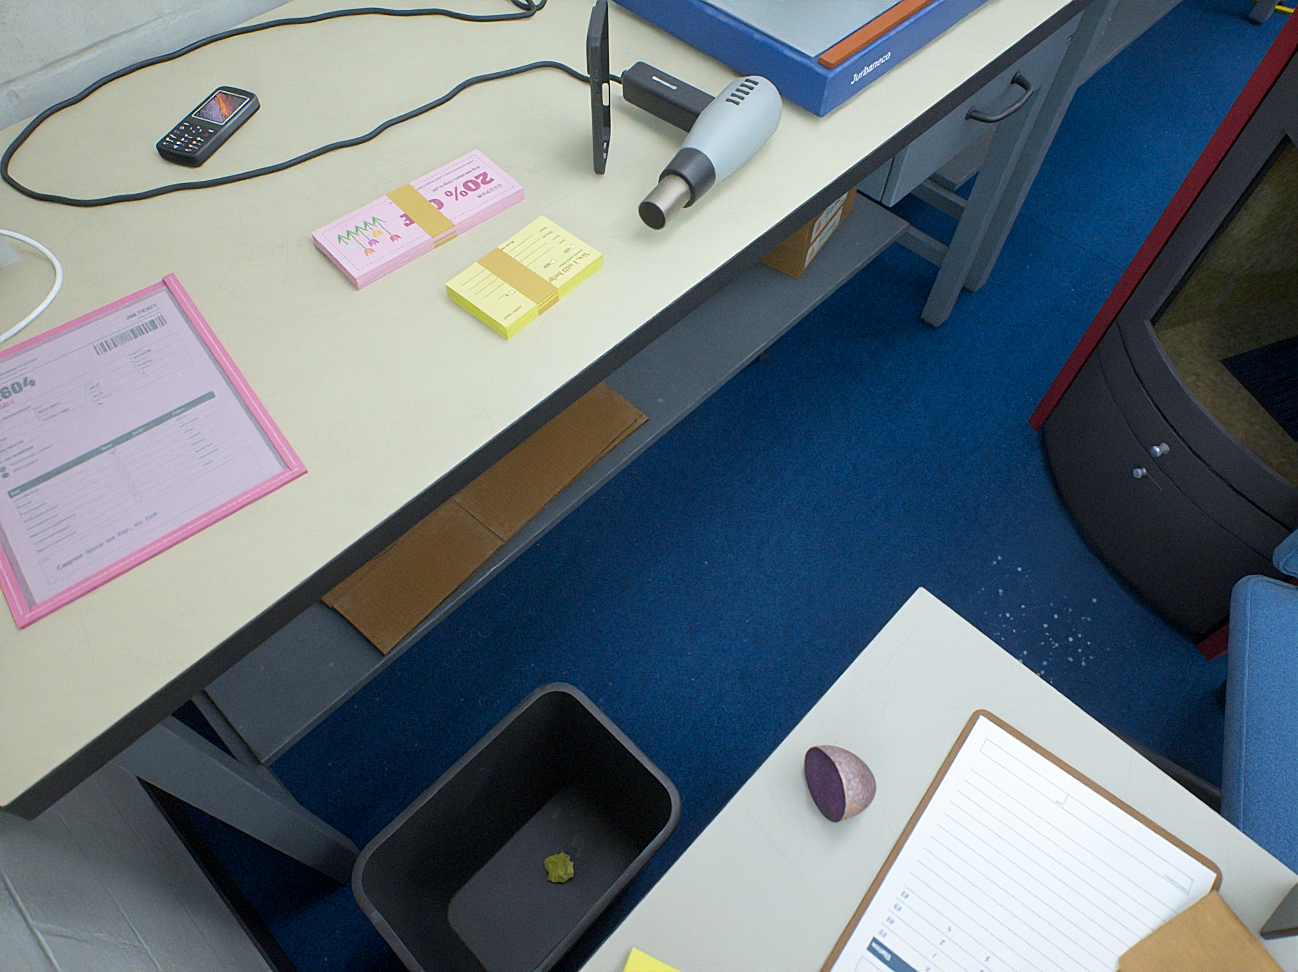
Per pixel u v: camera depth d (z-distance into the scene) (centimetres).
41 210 96.1
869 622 164.4
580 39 115.6
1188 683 159.0
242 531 75.0
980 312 207.7
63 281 90.4
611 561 170.4
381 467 78.8
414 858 117.1
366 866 105.7
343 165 101.1
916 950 69.1
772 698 156.2
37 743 65.1
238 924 126.0
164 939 97.5
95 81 109.7
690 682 157.5
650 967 67.6
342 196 98.2
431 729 152.1
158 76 109.6
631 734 152.3
